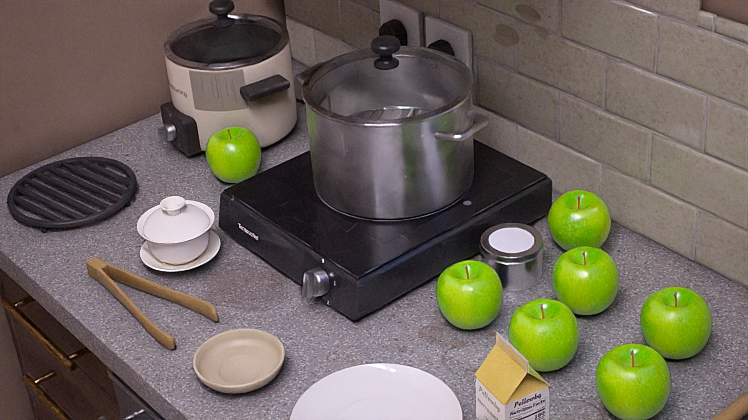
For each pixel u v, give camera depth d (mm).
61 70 1875
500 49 1707
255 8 2062
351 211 1594
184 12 1976
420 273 1553
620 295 1534
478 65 1755
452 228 1570
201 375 1416
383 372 1418
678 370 1412
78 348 1745
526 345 1388
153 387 1448
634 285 1549
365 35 1939
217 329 1530
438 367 1444
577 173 1683
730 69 1414
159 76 1992
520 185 1636
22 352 1979
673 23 1452
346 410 1385
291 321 1534
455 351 1466
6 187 1846
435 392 1385
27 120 1870
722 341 1449
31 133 1883
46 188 1801
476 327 1477
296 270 1577
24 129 1873
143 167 1868
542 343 1380
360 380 1412
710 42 1421
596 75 1583
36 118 1878
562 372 1422
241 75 1792
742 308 1497
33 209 1758
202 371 1442
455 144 1567
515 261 1530
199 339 1516
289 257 1583
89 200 1770
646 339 1417
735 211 1491
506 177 1654
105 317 1565
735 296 1518
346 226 1582
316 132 1576
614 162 1619
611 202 1653
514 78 1707
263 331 1475
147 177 1843
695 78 1459
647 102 1533
